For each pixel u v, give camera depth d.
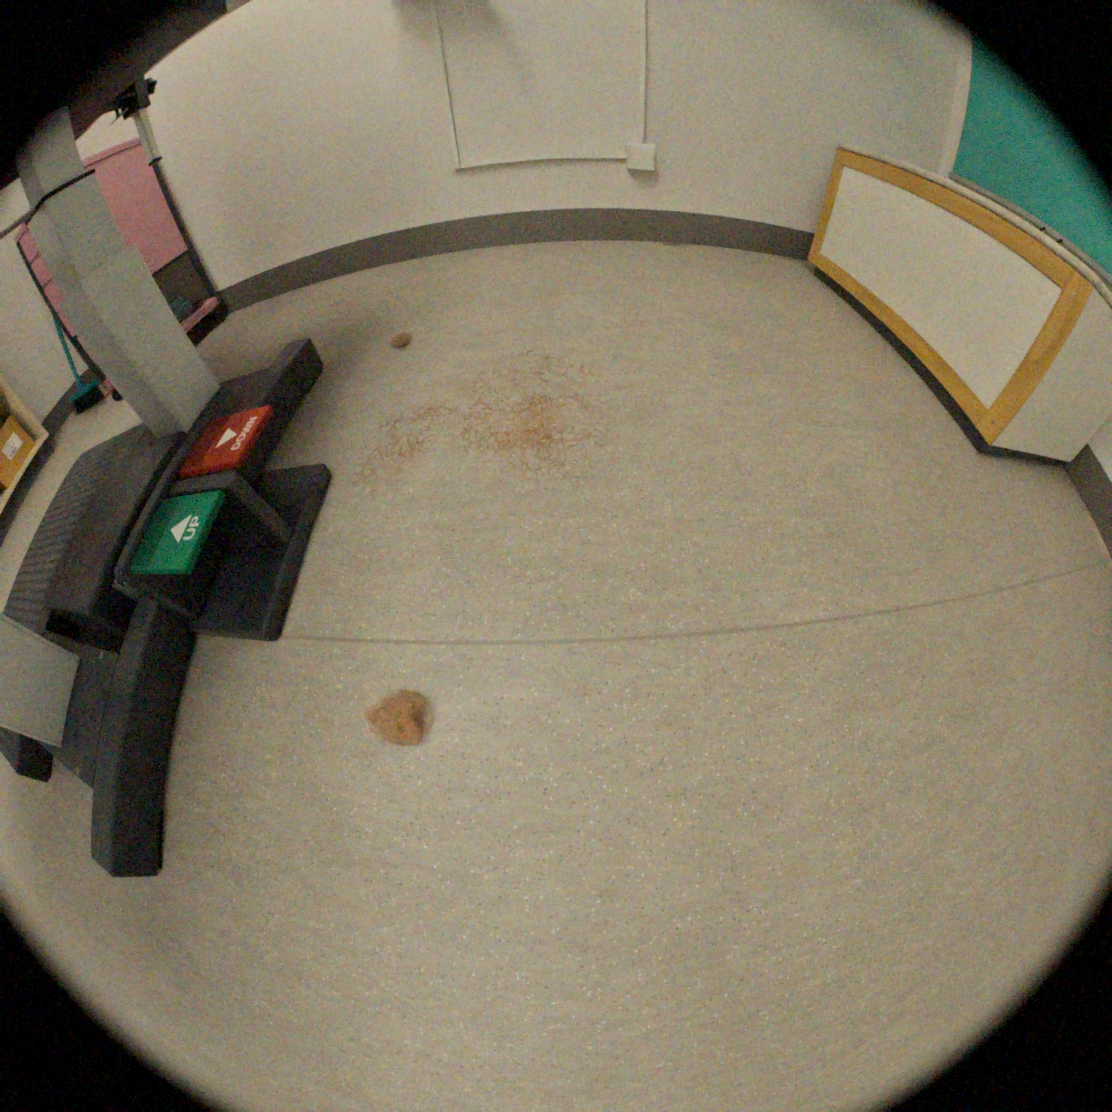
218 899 0.217
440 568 0.425
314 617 0.399
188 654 0.365
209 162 0.589
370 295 0.905
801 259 1.002
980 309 0.387
